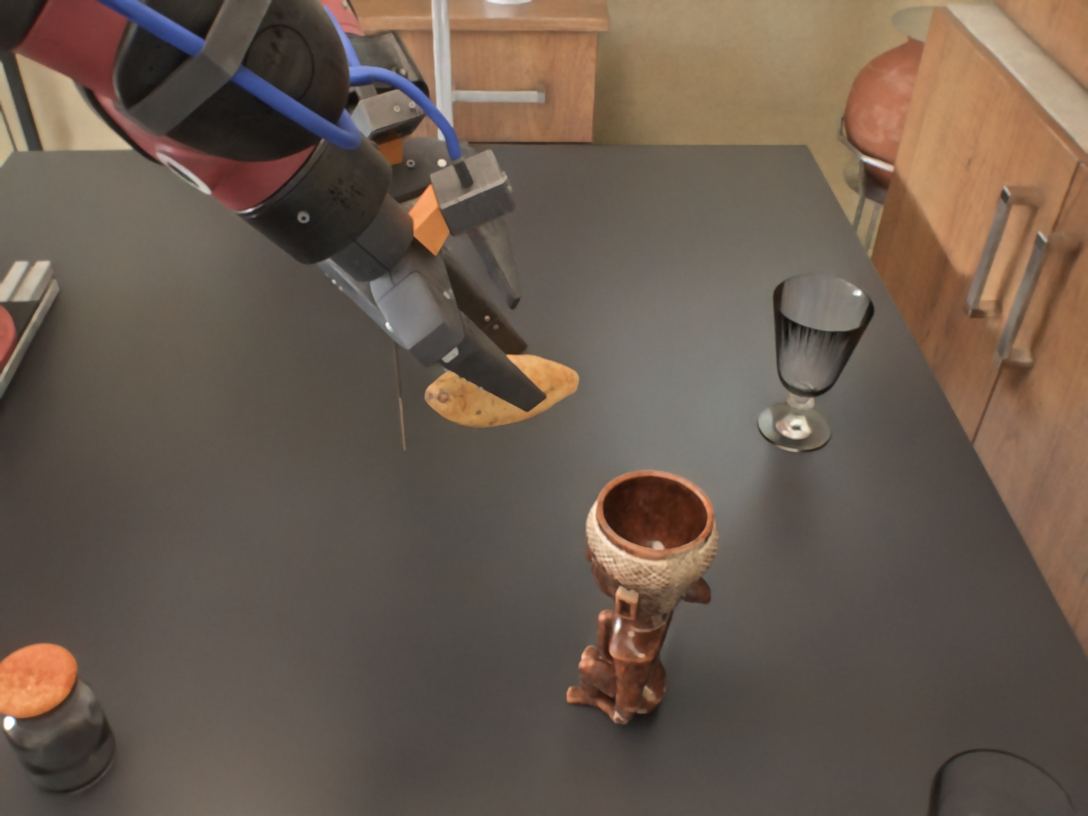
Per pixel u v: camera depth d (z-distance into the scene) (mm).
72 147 2240
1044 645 817
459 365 627
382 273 613
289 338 1113
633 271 1228
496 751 738
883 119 1770
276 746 737
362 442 987
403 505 924
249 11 383
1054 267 1056
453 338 597
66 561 865
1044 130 1073
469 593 849
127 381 1052
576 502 931
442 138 1415
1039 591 860
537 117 1737
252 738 741
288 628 817
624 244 1275
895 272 1498
